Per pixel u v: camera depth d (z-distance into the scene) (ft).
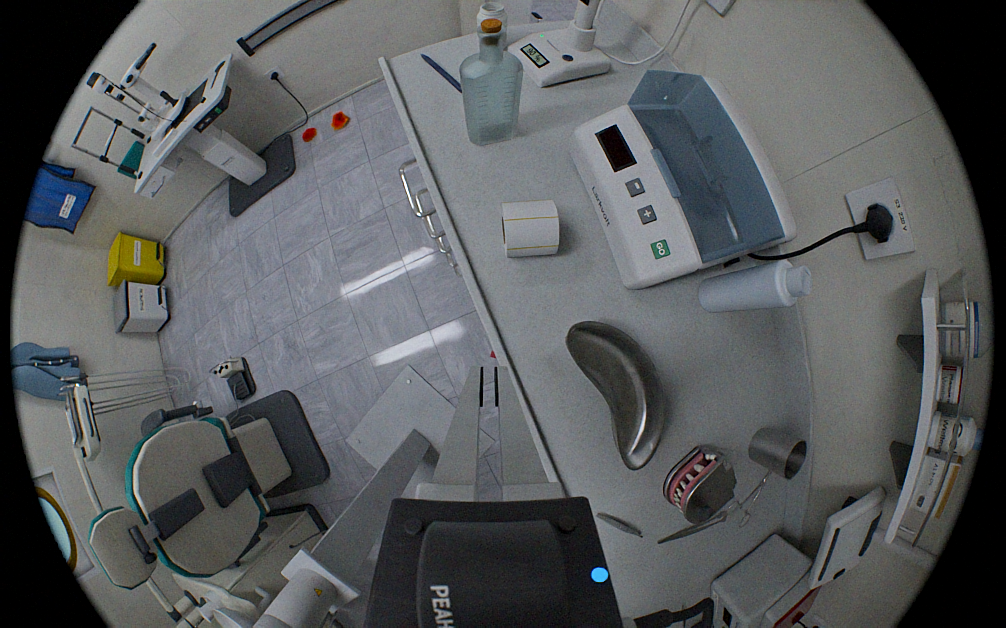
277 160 3.788
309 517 3.757
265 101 2.930
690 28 0.718
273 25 1.638
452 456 0.426
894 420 0.425
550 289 1.139
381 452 3.958
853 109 0.272
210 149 2.451
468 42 1.118
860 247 0.537
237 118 2.829
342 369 3.975
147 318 3.111
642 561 1.164
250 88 2.467
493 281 1.134
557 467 1.146
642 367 1.095
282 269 3.933
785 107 0.585
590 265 1.142
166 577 1.494
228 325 3.908
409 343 3.996
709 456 1.057
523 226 0.934
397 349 3.993
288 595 0.906
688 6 0.611
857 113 0.265
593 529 0.262
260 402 3.794
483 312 1.095
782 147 0.726
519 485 0.367
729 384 1.164
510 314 1.136
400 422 3.961
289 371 3.952
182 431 1.753
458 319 4.009
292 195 3.921
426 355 4.003
